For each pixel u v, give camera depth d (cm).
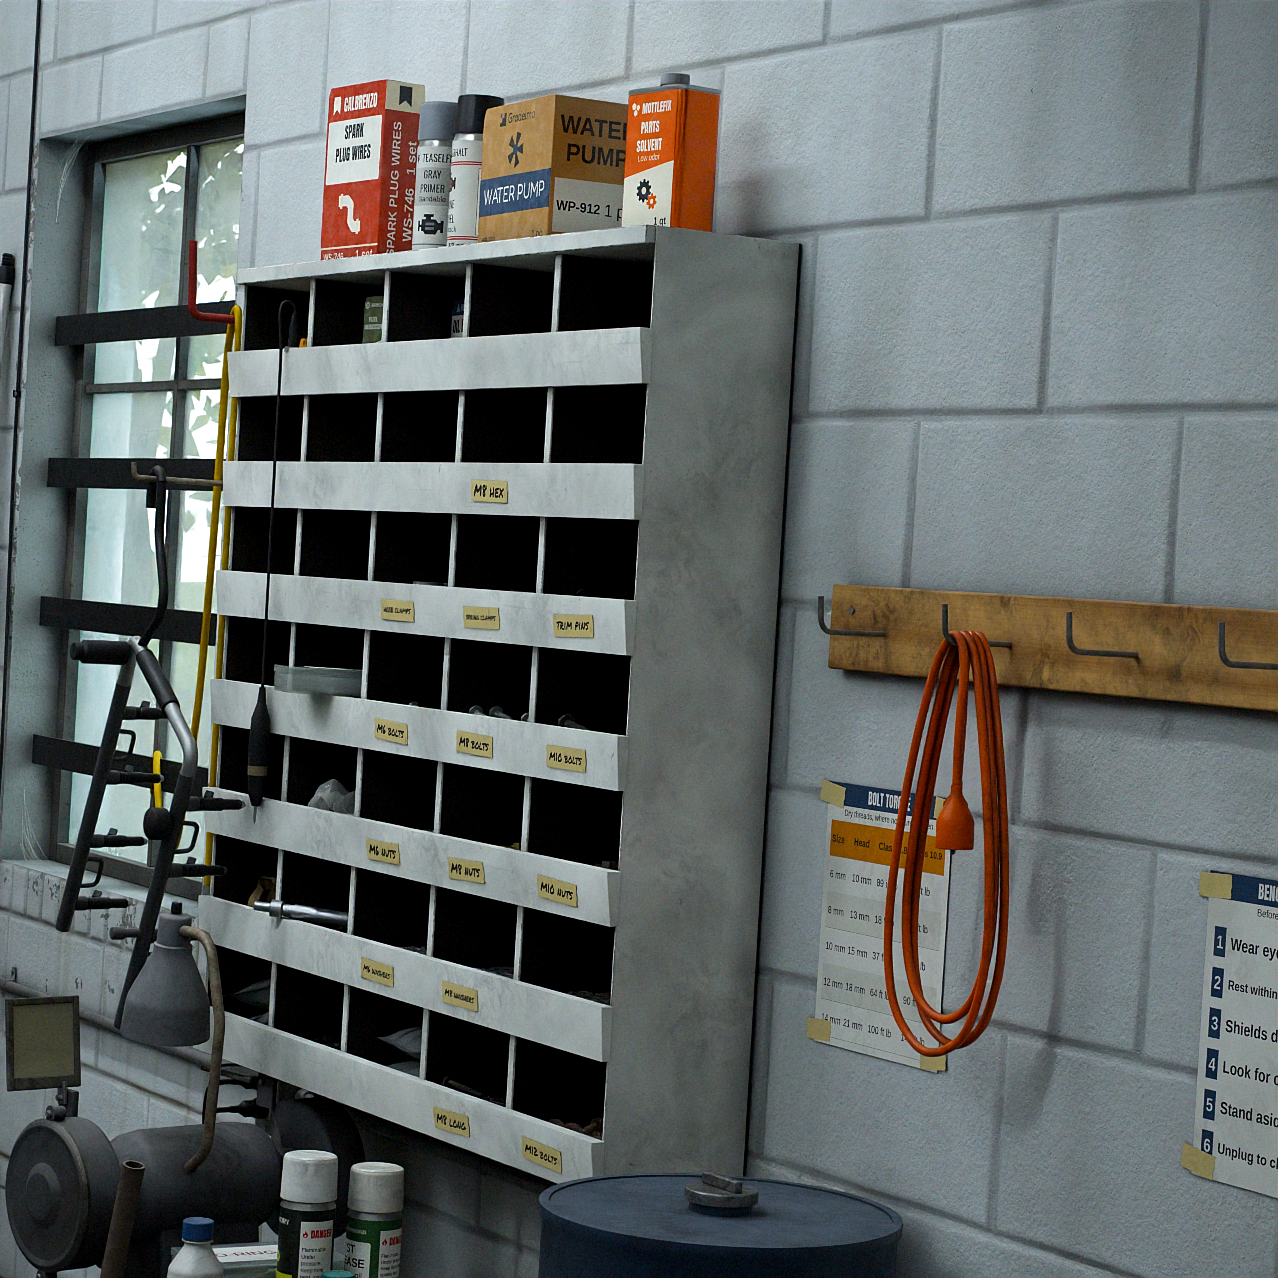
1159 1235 299.4
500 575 382.6
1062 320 316.3
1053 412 317.3
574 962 366.9
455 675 380.1
